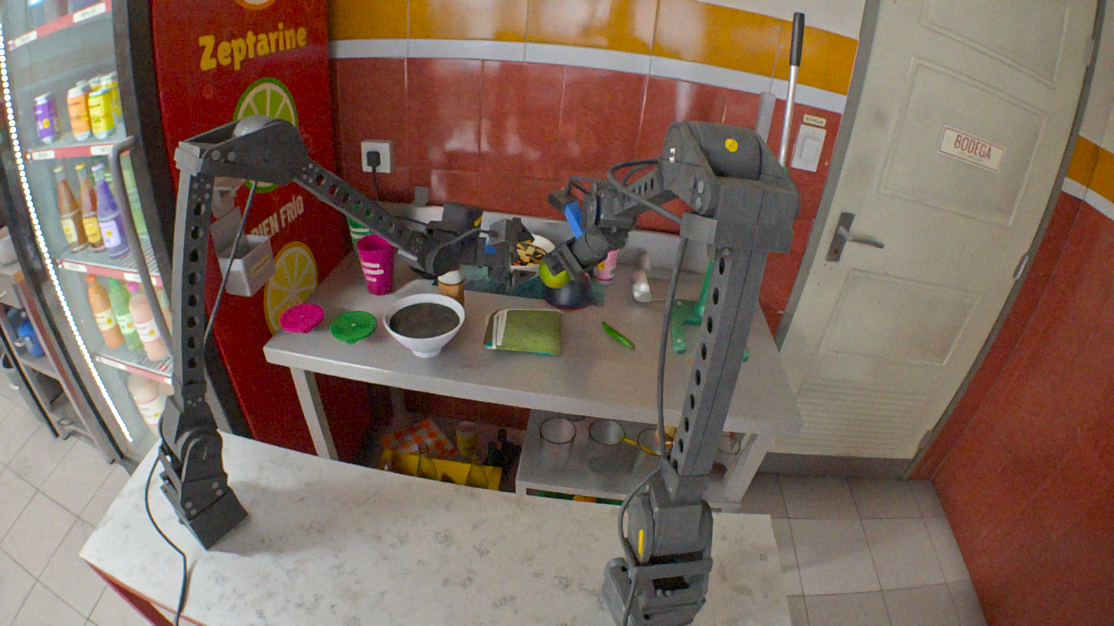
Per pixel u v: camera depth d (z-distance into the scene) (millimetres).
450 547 645
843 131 1142
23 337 1210
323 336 1004
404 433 1683
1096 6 744
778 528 1630
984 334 1402
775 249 386
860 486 1790
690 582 523
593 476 1144
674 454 503
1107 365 940
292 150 530
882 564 1471
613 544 672
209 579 529
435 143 1299
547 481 1122
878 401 1596
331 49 1174
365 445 1819
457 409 1818
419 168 1343
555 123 1240
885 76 1052
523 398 933
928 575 1405
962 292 1330
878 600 1348
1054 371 1186
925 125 1092
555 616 573
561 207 952
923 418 1628
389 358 968
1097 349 993
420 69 1193
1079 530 911
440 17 1116
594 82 1174
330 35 1153
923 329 1422
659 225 1358
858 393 1586
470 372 957
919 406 1597
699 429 459
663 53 1115
